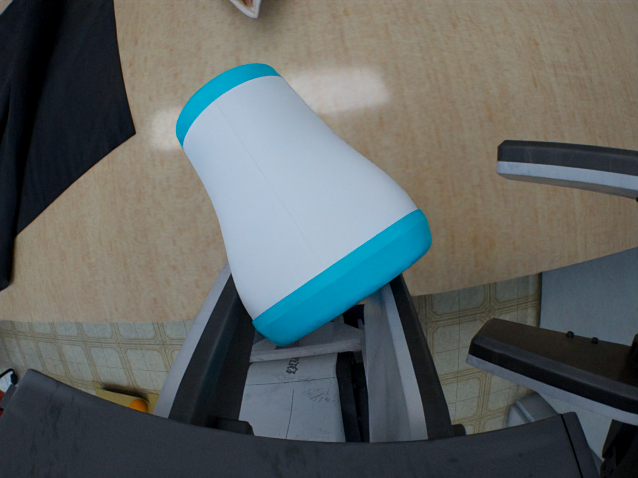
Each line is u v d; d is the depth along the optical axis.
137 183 0.209
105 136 0.206
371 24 0.183
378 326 0.079
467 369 0.952
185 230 0.210
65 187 0.215
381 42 0.184
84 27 0.196
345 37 0.186
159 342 1.030
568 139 0.179
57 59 0.202
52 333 1.092
